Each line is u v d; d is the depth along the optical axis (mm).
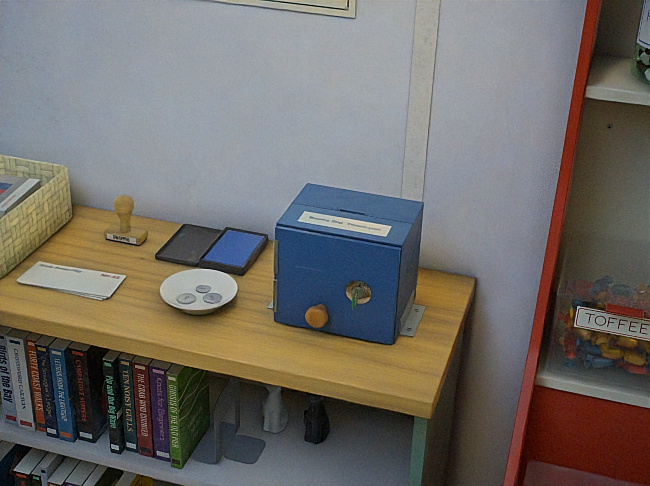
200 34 1478
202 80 1512
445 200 1482
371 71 1425
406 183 1486
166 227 1622
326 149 1502
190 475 1532
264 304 1432
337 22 1406
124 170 1629
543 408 1323
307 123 1492
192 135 1561
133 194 1646
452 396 1577
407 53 1397
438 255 1528
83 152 1637
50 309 1403
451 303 1452
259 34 1450
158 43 1505
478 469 1693
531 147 1405
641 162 1354
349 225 1323
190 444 1561
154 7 1480
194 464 1554
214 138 1551
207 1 1450
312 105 1476
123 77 1550
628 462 1322
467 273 1528
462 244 1507
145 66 1530
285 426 1640
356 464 1567
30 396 1574
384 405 1274
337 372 1297
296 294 1356
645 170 1357
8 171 1634
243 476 1535
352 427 1644
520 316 1534
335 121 1477
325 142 1498
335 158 1505
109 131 1603
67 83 1585
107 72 1554
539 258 1480
